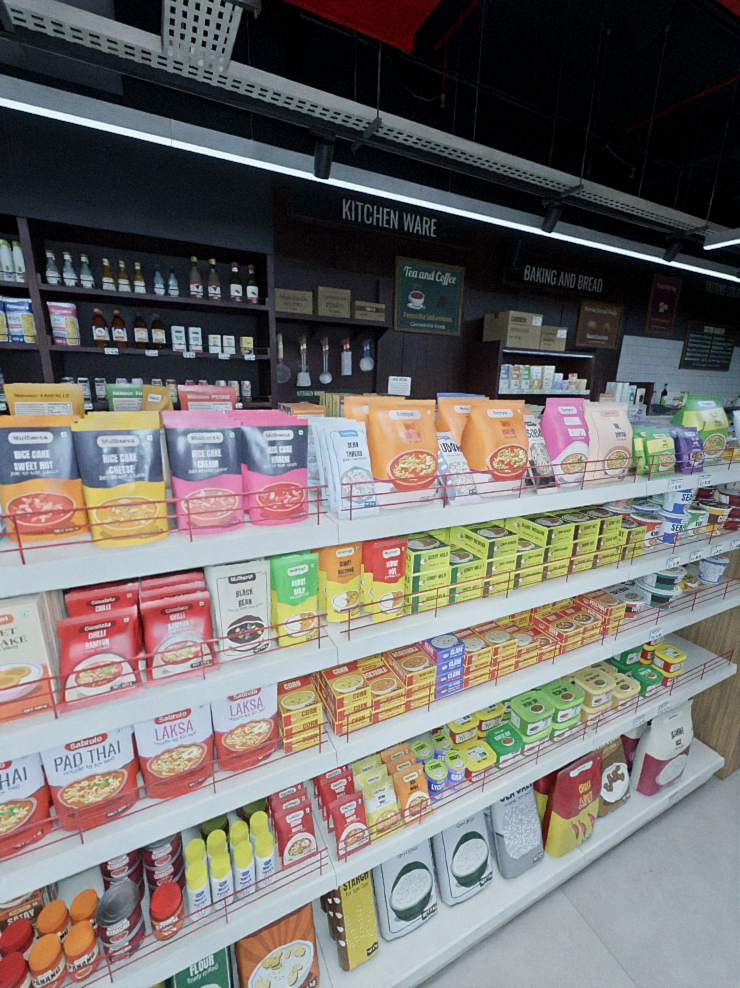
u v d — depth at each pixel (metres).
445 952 1.189
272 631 0.863
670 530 1.377
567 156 3.837
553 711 1.292
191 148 1.790
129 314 2.676
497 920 1.273
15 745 0.603
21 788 0.673
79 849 0.690
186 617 0.737
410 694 0.990
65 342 2.302
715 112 3.268
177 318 2.797
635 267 4.573
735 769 1.925
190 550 0.644
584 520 1.132
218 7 1.265
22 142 1.995
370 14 1.592
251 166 2.425
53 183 2.077
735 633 1.784
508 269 3.837
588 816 1.436
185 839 1.042
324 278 3.141
